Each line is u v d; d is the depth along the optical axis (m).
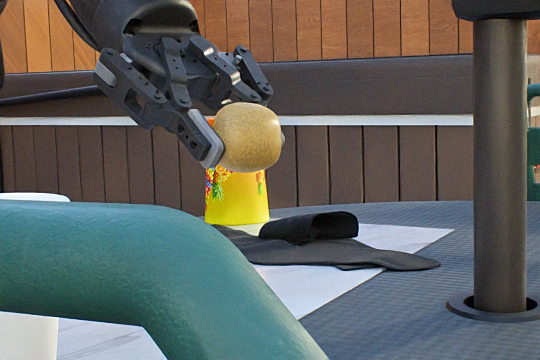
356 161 2.183
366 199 2.181
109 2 0.600
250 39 4.484
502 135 0.583
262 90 0.612
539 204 1.075
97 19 0.608
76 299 0.119
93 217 0.120
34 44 3.714
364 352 0.523
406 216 1.017
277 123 0.560
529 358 0.503
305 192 2.270
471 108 1.996
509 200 0.588
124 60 0.560
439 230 0.913
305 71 2.212
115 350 0.539
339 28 4.214
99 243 0.116
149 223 0.116
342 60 2.166
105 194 2.643
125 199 2.595
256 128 0.546
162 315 0.110
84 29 0.649
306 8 4.294
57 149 2.718
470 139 2.023
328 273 0.731
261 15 4.433
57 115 2.677
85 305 0.119
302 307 0.625
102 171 2.631
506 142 0.583
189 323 0.108
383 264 0.740
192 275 0.110
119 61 0.556
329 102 2.184
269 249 0.825
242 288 0.110
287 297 0.655
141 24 0.596
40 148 2.756
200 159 0.546
